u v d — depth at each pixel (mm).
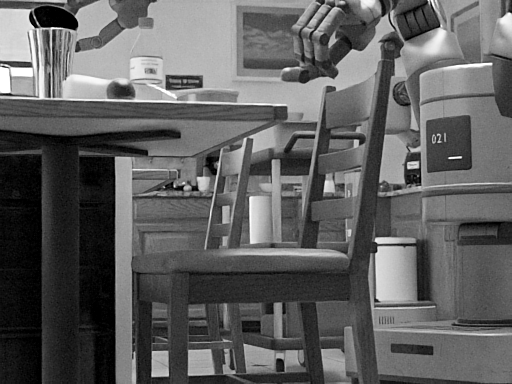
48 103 2057
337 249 4394
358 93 2607
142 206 7248
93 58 7874
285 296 2333
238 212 3855
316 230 2735
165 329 7324
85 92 2227
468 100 3028
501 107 3006
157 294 2420
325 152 2754
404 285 6827
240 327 3831
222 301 2294
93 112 2076
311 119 8187
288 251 2340
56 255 2384
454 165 3038
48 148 2403
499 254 3077
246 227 7386
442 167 3064
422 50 3226
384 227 7611
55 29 2648
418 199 7101
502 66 2997
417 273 7128
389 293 6815
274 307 4341
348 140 4537
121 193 2952
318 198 2741
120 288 2936
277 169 4368
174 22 8014
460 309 3132
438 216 3073
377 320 5582
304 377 2714
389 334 2994
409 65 3251
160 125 2232
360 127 5796
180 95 2227
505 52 3003
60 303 2378
